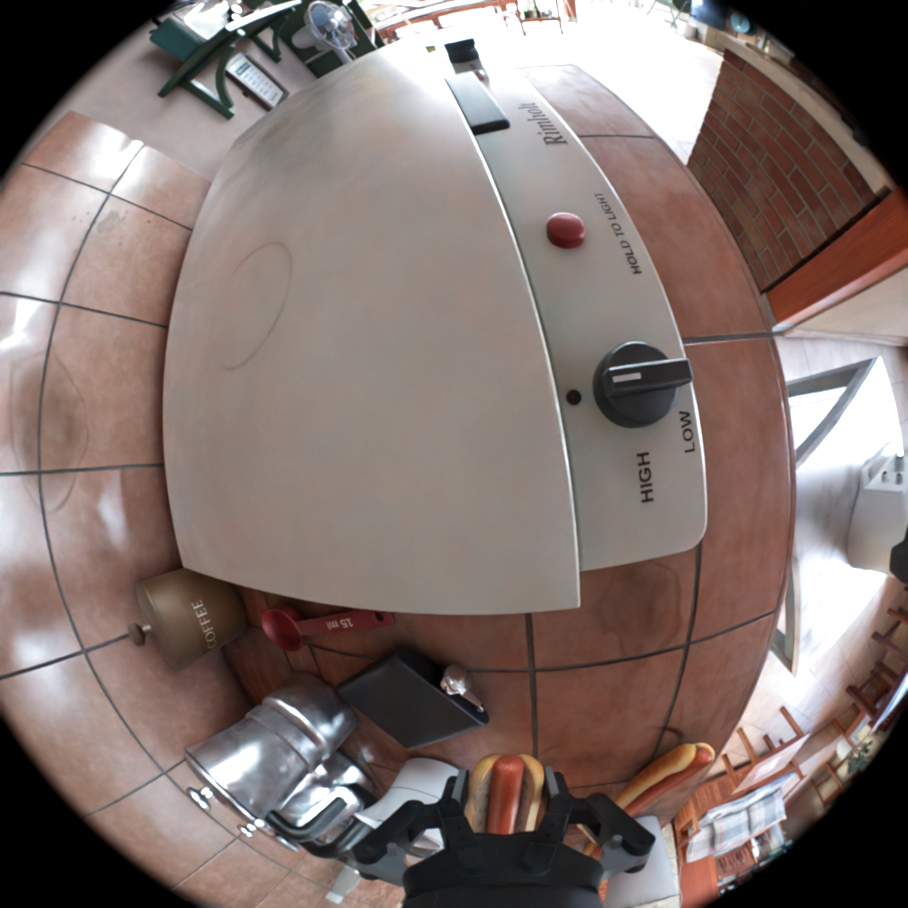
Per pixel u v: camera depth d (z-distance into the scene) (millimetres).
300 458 127
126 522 201
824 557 149
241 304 144
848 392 147
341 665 207
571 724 150
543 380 96
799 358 655
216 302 155
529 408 97
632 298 116
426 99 106
